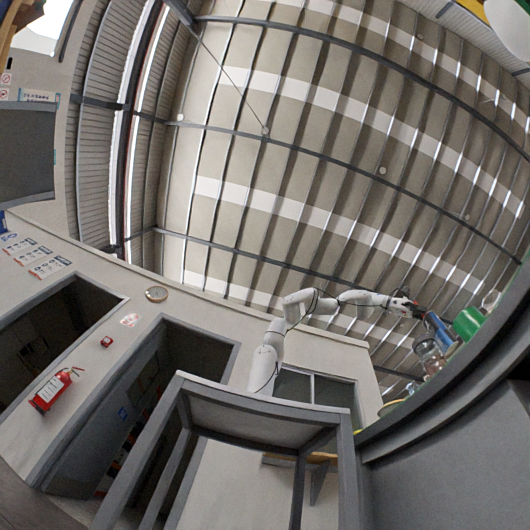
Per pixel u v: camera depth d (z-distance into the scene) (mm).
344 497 226
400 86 6529
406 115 7163
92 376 1287
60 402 976
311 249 11054
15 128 376
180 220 11088
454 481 157
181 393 435
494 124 5102
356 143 8163
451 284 9714
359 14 4981
